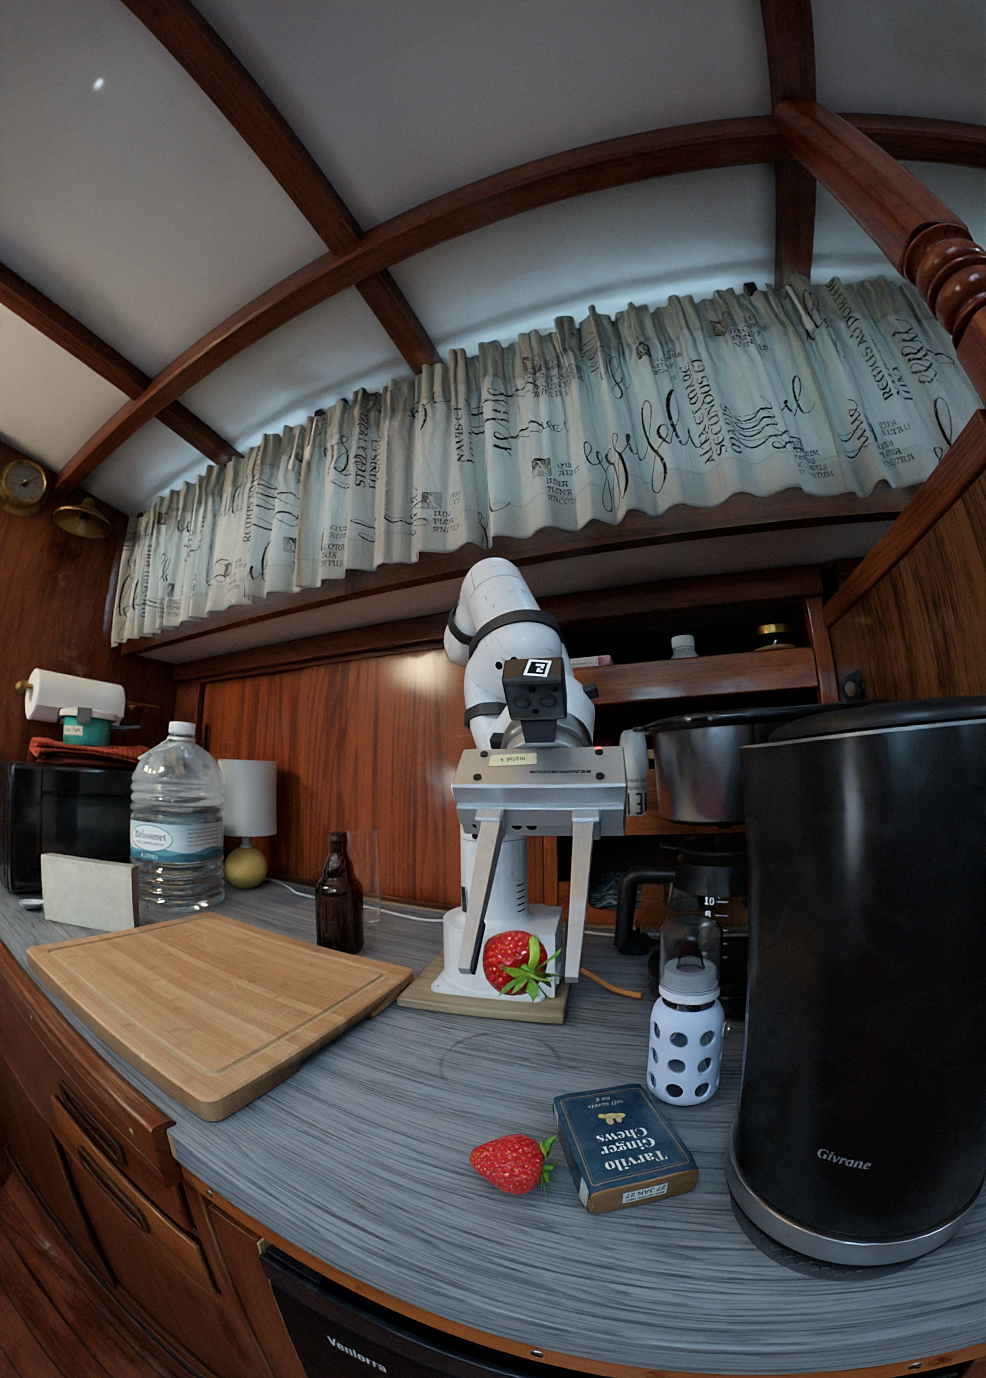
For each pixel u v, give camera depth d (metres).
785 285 0.465
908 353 0.387
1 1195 0.362
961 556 0.267
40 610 0.844
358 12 0.186
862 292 0.422
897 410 0.395
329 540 0.698
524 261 0.522
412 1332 0.117
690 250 0.473
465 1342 0.119
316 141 0.336
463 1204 0.172
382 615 0.884
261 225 0.438
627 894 0.478
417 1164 0.204
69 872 0.507
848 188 0.218
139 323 0.547
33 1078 0.326
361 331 0.638
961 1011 0.104
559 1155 0.211
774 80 0.214
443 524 0.628
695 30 0.188
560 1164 0.203
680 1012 0.265
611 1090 0.254
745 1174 0.148
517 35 0.223
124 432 0.720
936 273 0.180
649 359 0.524
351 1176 0.188
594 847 0.982
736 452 0.467
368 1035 0.363
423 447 0.646
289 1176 0.179
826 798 0.169
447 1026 0.388
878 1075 0.115
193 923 0.559
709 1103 0.242
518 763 0.328
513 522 0.584
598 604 0.752
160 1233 0.191
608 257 0.504
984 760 0.125
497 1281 0.118
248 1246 0.168
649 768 0.729
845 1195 0.100
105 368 0.587
